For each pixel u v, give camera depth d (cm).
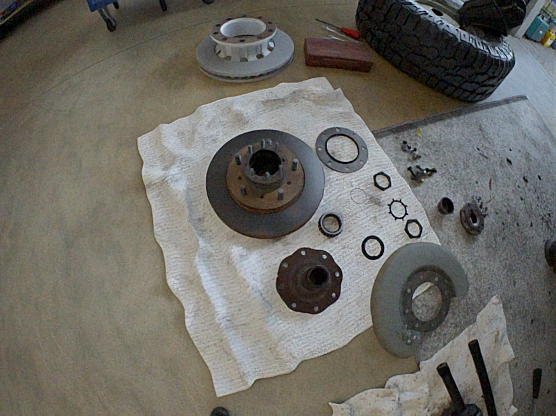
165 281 57.8
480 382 44.5
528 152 79.1
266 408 47.3
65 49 99.8
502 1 54.3
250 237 62.1
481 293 56.9
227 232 62.3
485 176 71.9
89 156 70.5
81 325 51.4
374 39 86.1
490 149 76.9
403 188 67.4
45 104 81.7
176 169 66.4
